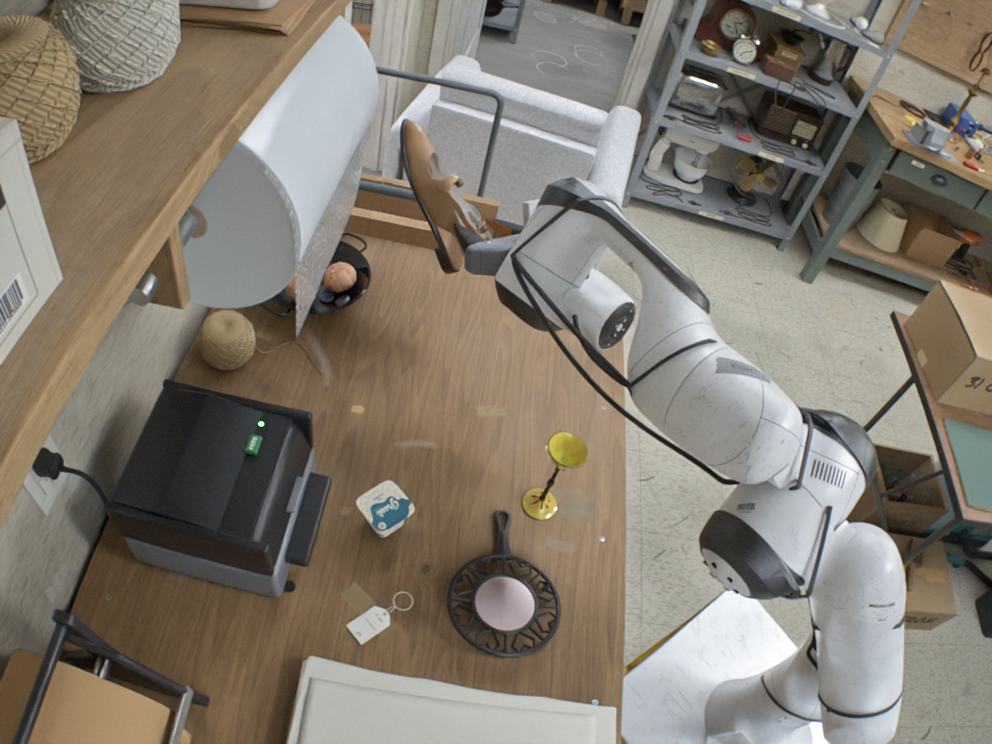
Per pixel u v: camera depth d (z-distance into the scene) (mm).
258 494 753
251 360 1069
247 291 649
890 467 2218
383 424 1038
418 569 897
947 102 2721
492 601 861
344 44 691
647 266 682
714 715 969
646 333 653
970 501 1304
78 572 794
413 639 832
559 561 941
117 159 349
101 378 794
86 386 756
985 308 1520
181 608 794
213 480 748
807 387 2592
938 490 2056
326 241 1220
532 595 878
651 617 1850
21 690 501
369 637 820
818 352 2749
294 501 790
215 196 562
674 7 2688
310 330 1132
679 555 1999
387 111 2741
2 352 248
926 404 1508
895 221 2940
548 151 2142
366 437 1017
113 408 844
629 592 1892
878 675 637
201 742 691
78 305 278
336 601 846
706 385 595
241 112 401
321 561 877
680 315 642
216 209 573
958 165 2369
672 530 2053
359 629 825
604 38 4596
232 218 579
